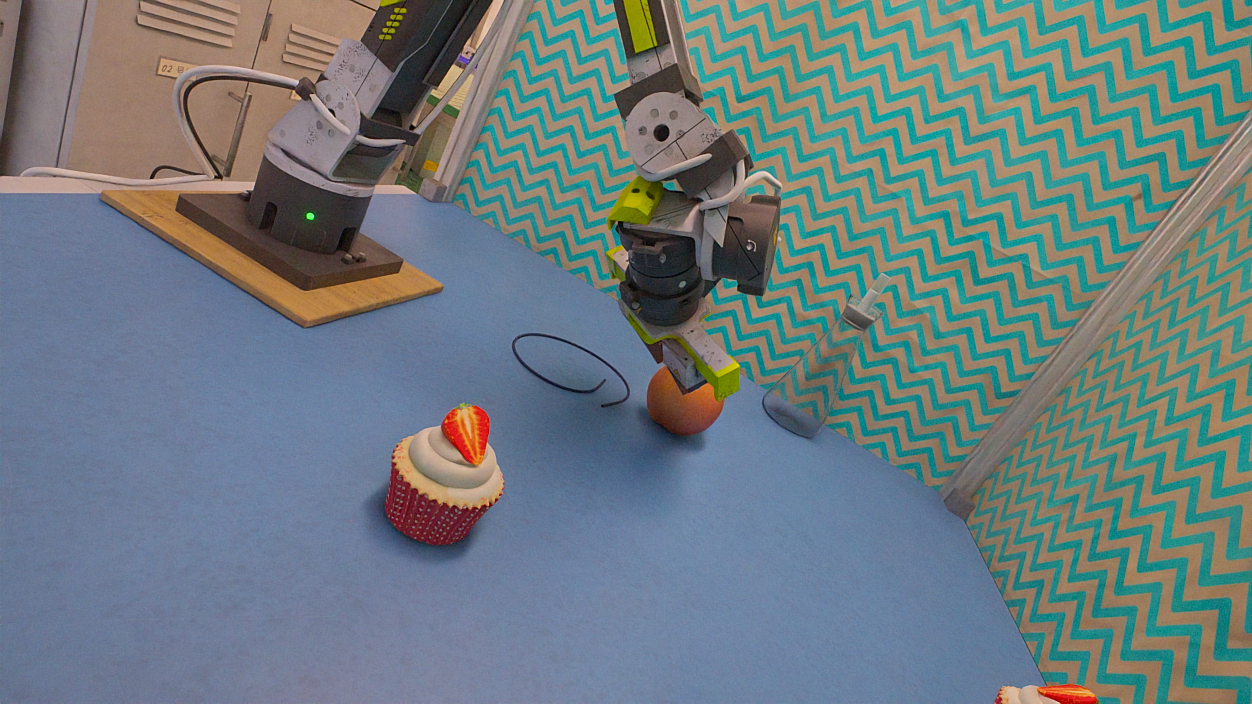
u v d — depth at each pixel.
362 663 0.300
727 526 0.573
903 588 0.635
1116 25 0.782
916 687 0.499
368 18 1.429
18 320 0.380
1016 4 0.802
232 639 0.280
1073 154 0.825
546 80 0.968
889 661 0.512
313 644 0.296
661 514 0.537
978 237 0.874
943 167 0.865
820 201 0.913
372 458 0.425
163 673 0.256
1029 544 0.747
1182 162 0.798
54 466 0.310
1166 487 0.606
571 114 0.971
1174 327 0.724
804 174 0.910
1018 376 0.903
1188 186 0.800
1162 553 0.568
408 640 0.322
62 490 0.302
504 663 0.337
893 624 0.565
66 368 0.366
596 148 0.973
